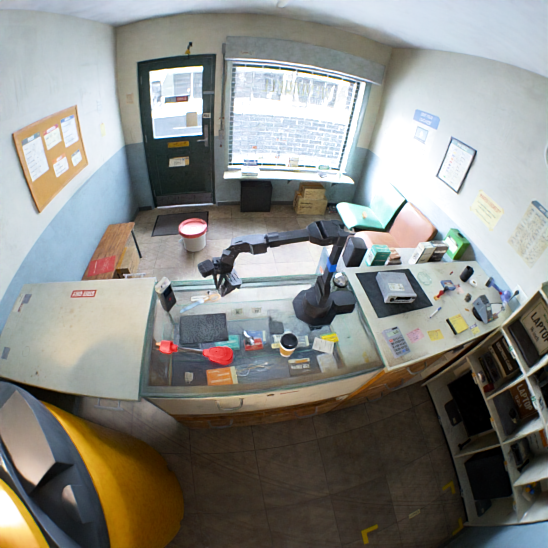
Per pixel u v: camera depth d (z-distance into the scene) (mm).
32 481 215
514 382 831
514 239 1144
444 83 1424
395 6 788
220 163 2907
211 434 1366
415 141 2077
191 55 1838
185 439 1306
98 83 1414
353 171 3289
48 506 197
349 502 1052
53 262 1242
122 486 512
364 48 1932
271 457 1296
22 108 629
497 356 1211
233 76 2197
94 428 722
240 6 1313
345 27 1636
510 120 921
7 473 170
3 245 725
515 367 1023
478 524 560
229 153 2790
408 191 2358
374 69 1961
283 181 3268
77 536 180
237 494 1078
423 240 2031
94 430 695
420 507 935
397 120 2278
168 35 1554
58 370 666
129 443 923
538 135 726
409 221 2205
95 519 267
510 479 556
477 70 1004
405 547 693
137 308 958
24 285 903
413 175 2230
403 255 1607
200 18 1488
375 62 1892
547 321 801
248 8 1375
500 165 1154
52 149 1061
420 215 2081
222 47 1745
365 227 2528
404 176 2382
